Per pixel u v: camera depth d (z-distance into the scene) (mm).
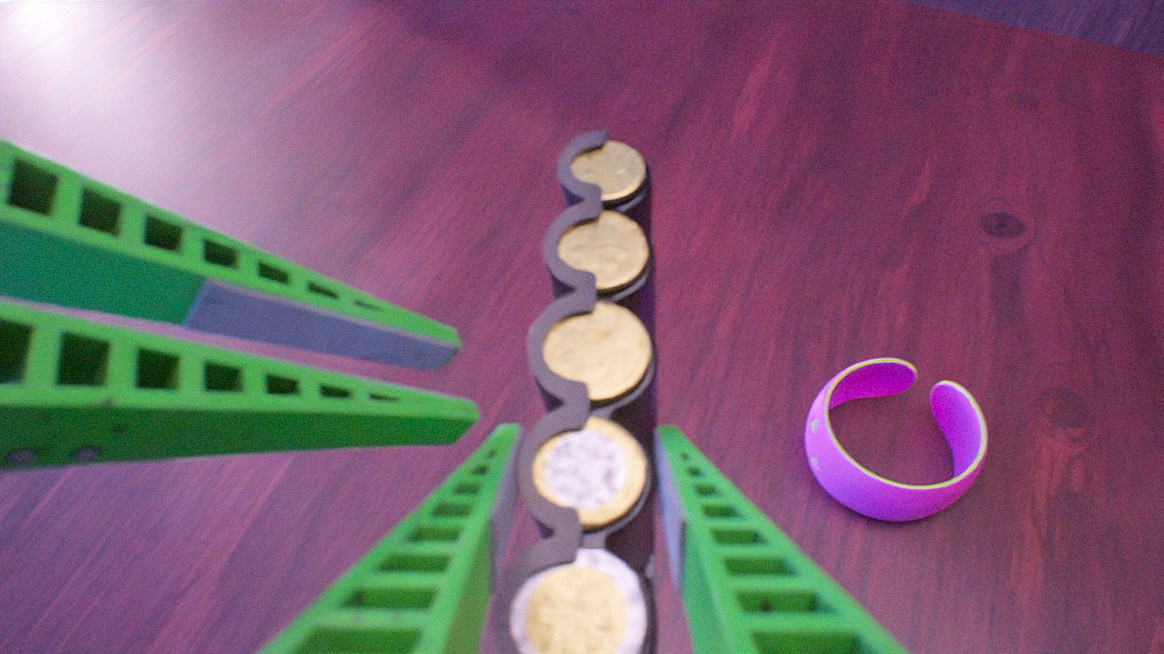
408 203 450
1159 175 464
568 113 501
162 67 536
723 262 421
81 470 344
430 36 557
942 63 536
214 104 509
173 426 112
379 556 103
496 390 370
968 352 383
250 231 436
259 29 564
